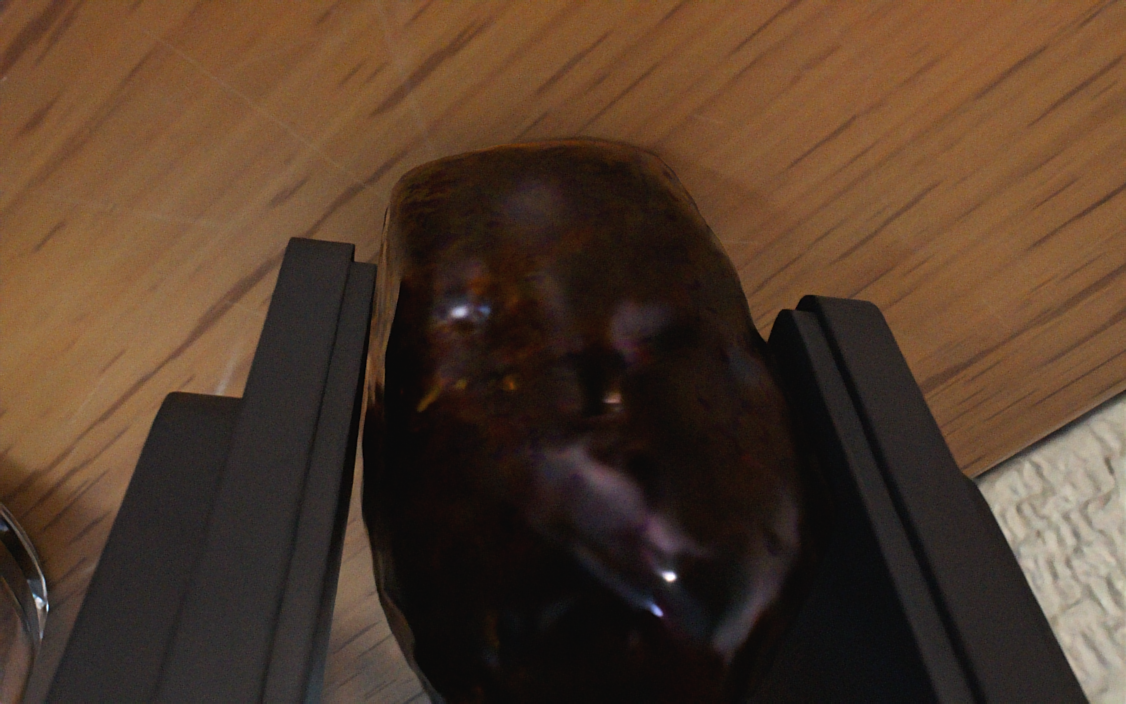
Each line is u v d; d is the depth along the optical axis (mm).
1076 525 148
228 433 67
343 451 59
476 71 88
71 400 106
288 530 53
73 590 124
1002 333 111
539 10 85
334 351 66
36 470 111
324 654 70
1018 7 88
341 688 141
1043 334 112
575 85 89
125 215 93
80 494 114
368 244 97
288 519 54
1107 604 139
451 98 89
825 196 98
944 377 115
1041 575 147
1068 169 99
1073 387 117
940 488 62
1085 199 101
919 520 59
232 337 103
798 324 76
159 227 94
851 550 62
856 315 76
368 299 71
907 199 99
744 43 88
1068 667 61
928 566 57
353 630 133
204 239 95
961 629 53
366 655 137
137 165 90
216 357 104
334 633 133
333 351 66
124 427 109
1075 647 139
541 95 89
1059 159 98
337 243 75
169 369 104
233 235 95
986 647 53
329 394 63
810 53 89
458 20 85
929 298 107
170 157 90
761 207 99
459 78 88
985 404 118
